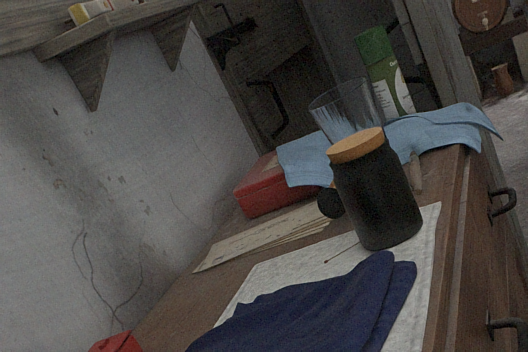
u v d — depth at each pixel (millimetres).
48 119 787
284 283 744
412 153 963
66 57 831
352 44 1979
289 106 1612
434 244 681
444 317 576
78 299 759
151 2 864
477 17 4795
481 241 855
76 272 767
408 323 551
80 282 769
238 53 1356
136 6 828
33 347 682
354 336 505
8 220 694
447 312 592
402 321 558
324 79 1916
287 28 1679
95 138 859
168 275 930
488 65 5486
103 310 792
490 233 961
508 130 4129
